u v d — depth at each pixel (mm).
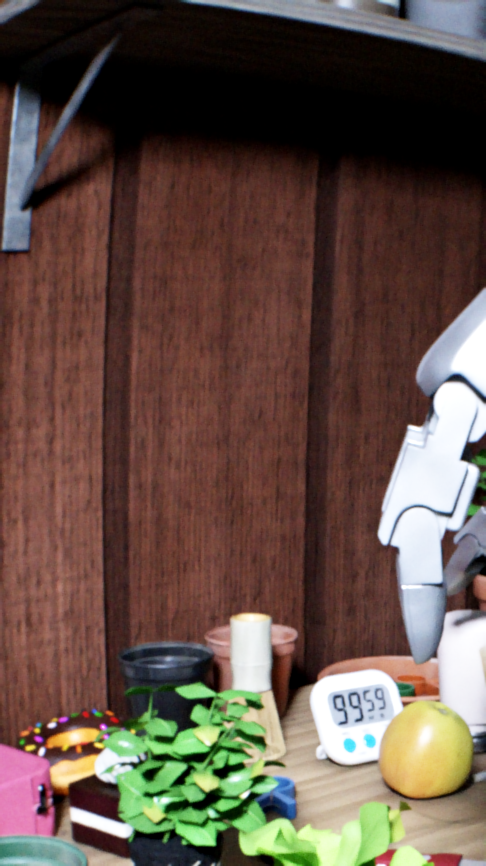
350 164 1103
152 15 725
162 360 1020
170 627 1099
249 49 867
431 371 423
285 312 1100
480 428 427
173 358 1027
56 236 909
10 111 838
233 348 1070
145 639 1083
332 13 798
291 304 1102
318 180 1094
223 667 1053
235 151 1007
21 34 745
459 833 851
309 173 1072
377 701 992
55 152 881
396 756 891
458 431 423
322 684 966
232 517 1119
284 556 1175
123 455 1029
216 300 1042
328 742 957
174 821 681
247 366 1086
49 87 855
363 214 1132
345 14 807
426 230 1195
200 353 1046
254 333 1082
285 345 1111
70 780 867
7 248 874
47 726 917
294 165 1057
